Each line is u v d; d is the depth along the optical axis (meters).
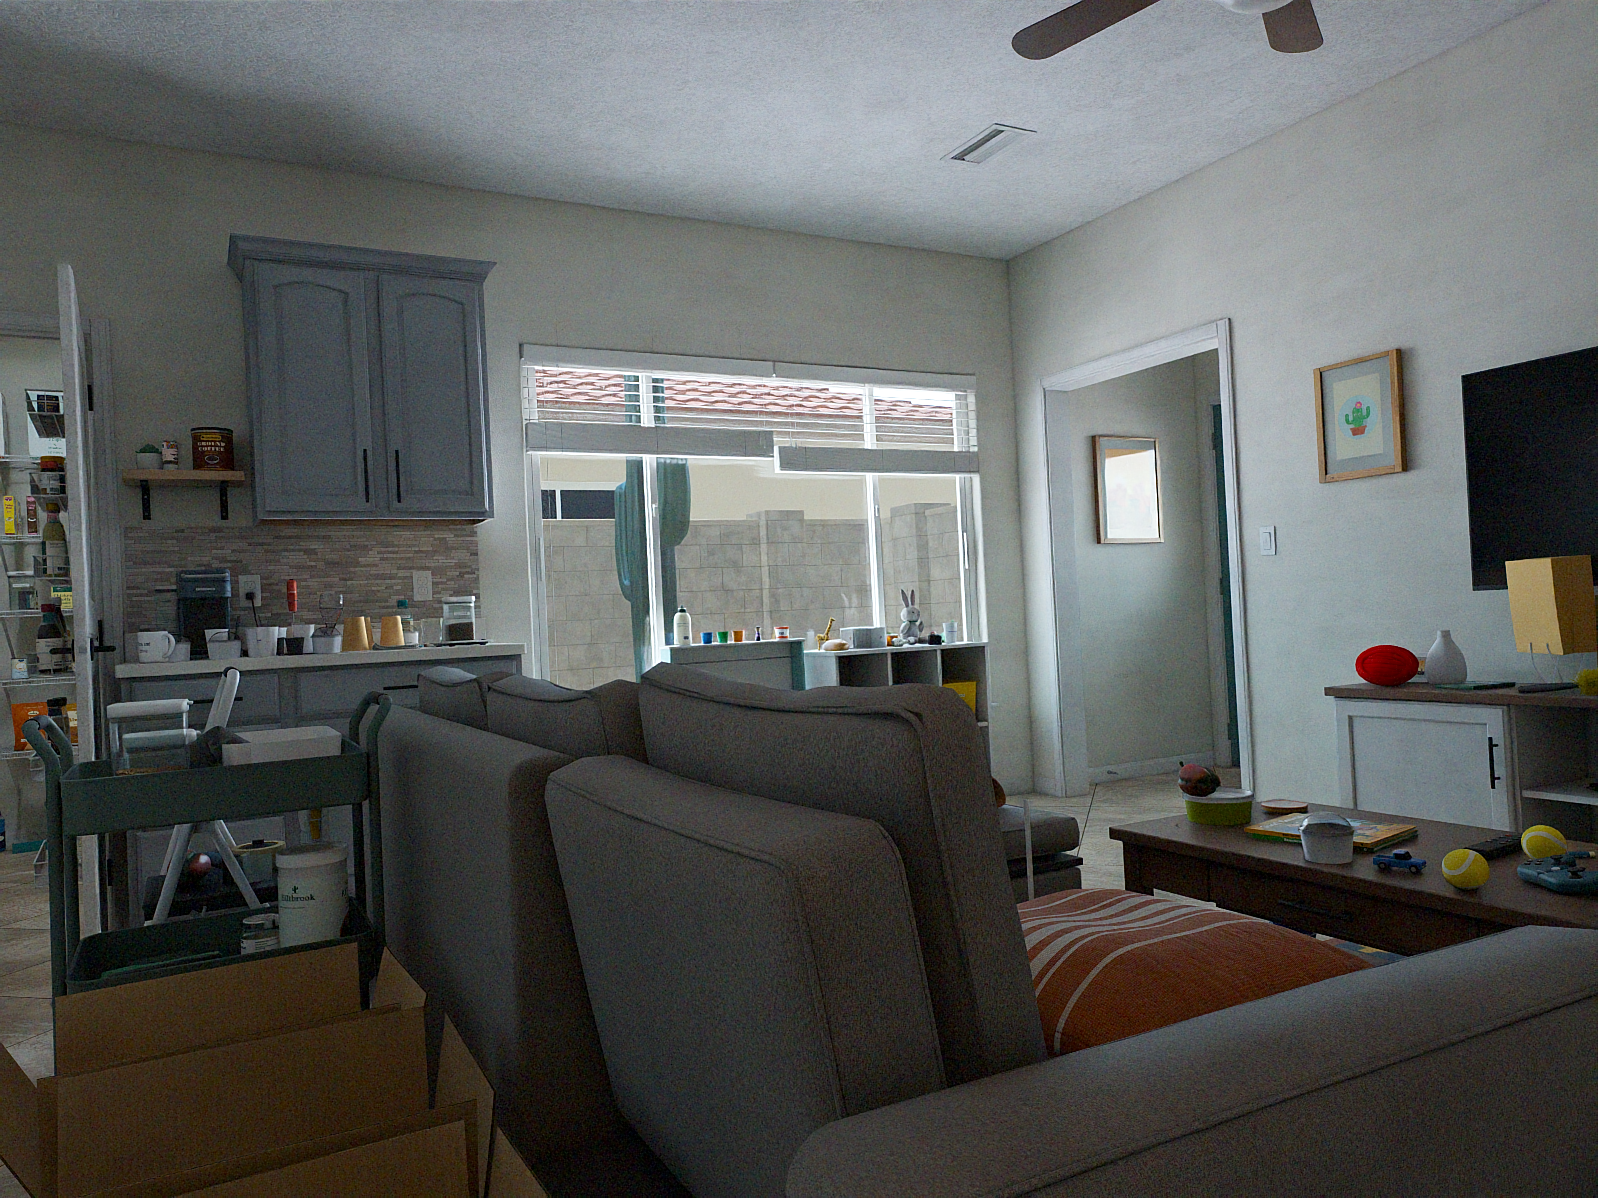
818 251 5.358
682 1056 1.123
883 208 5.045
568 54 3.568
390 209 4.453
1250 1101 0.828
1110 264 5.246
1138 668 6.225
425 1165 1.139
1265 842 2.336
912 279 5.606
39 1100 1.349
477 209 4.612
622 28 3.428
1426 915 1.944
